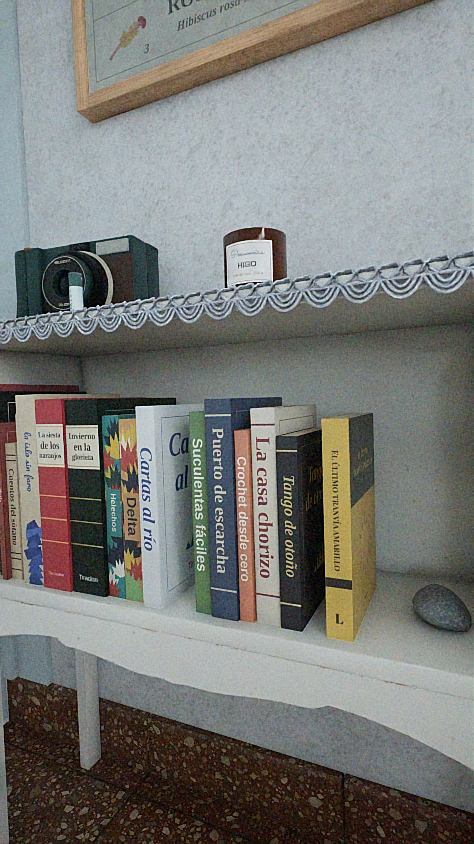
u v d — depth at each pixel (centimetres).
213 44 59.7
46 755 78.3
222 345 63.2
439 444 52.5
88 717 74.7
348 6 52.6
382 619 43.7
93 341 55.8
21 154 78.2
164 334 51.8
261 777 65.4
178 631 45.3
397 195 54.8
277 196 60.9
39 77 76.6
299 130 59.2
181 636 45.4
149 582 47.8
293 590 41.9
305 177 59.2
